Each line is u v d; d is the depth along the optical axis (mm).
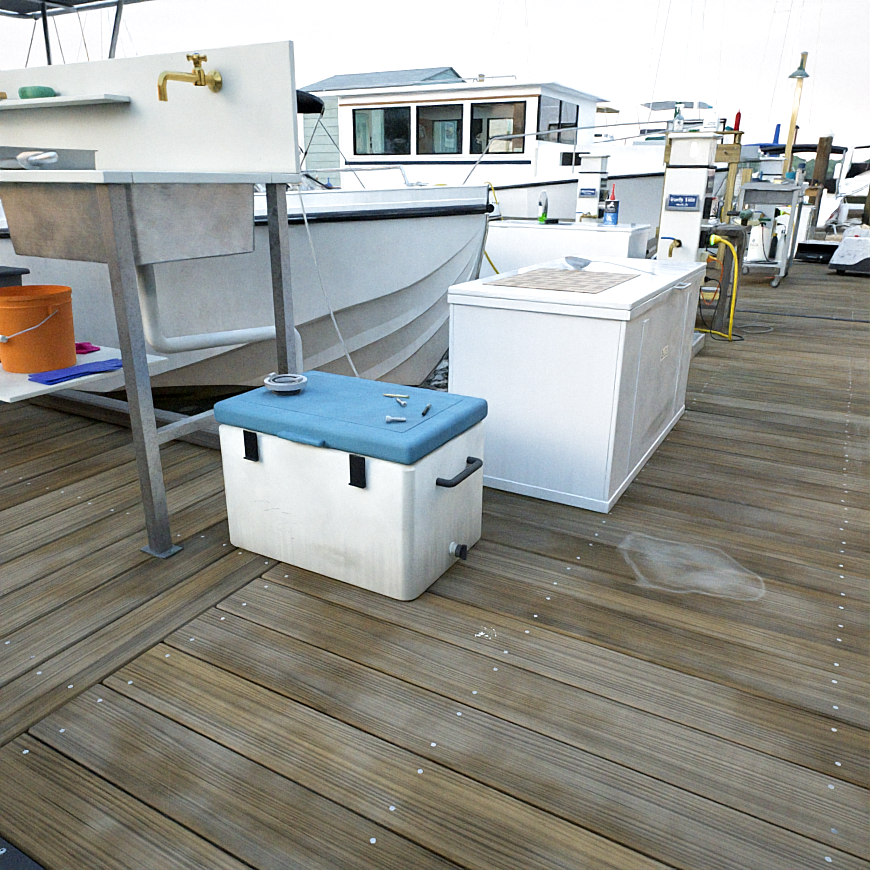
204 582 1658
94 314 3527
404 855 993
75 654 1404
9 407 2899
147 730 1213
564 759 1159
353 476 1525
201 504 2053
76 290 3472
